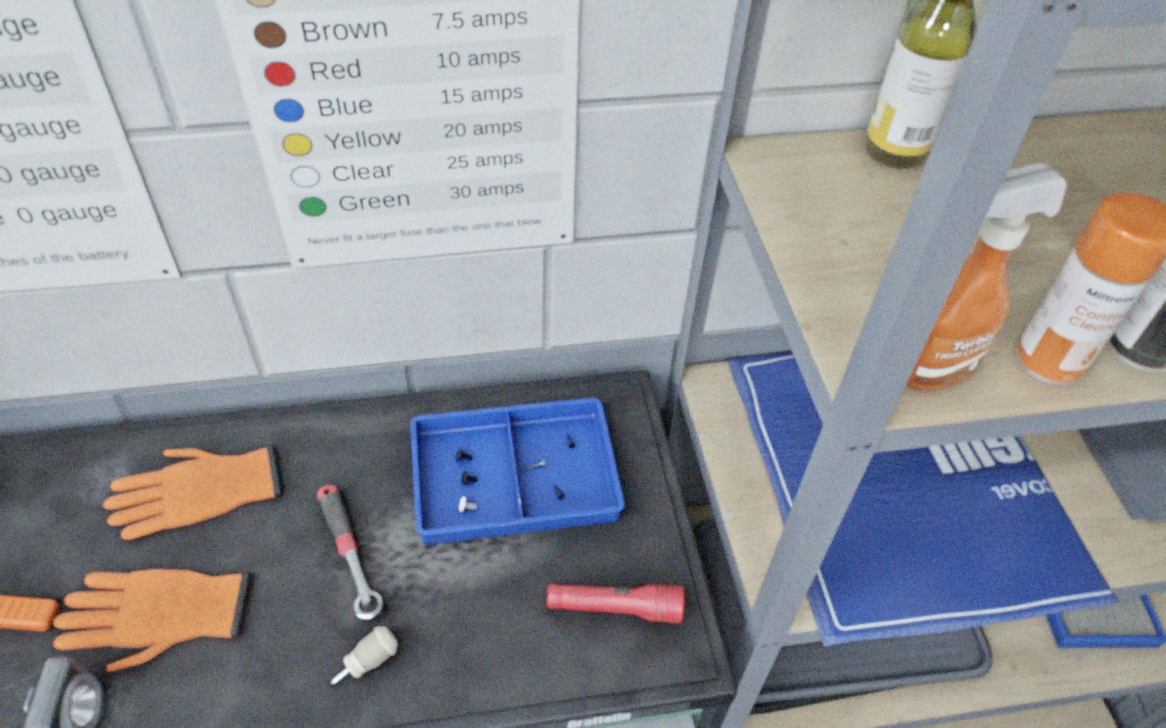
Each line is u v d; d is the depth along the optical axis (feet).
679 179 3.720
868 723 4.789
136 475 3.950
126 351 3.956
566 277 4.036
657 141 3.560
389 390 4.420
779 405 4.415
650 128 3.509
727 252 4.076
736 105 3.464
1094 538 3.995
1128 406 2.747
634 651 3.528
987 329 2.571
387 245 3.718
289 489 3.963
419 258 3.820
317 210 3.532
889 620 3.699
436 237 3.726
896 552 3.910
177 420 4.205
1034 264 3.133
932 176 2.017
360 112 3.242
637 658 3.510
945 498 4.098
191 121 3.185
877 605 3.741
